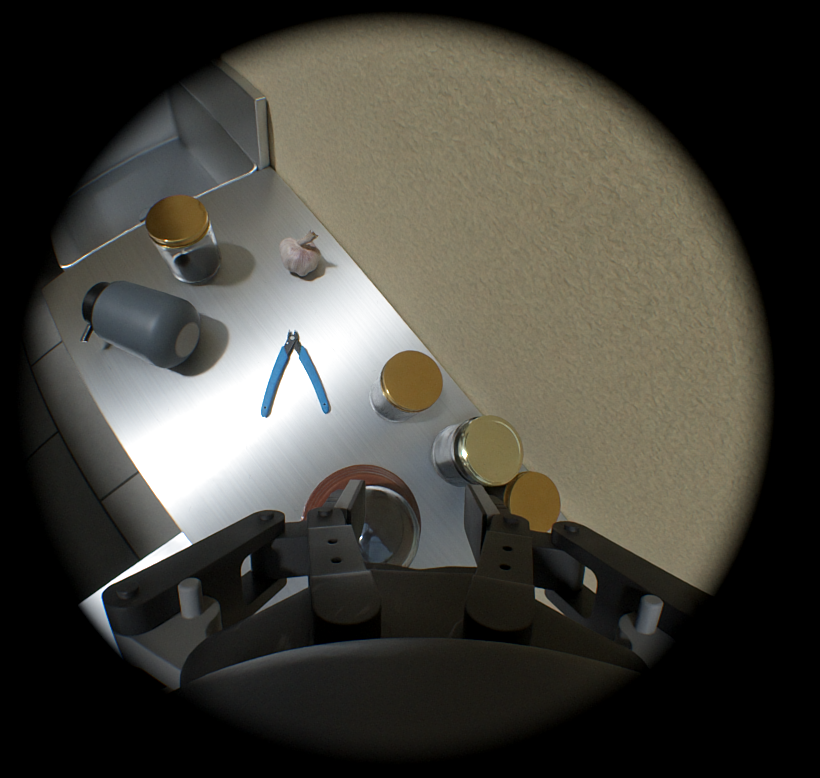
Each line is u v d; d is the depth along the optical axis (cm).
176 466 37.0
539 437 41.9
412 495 42.6
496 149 23.6
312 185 46.0
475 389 46.6
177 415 38.4
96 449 101.4
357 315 47.8
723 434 22.5
